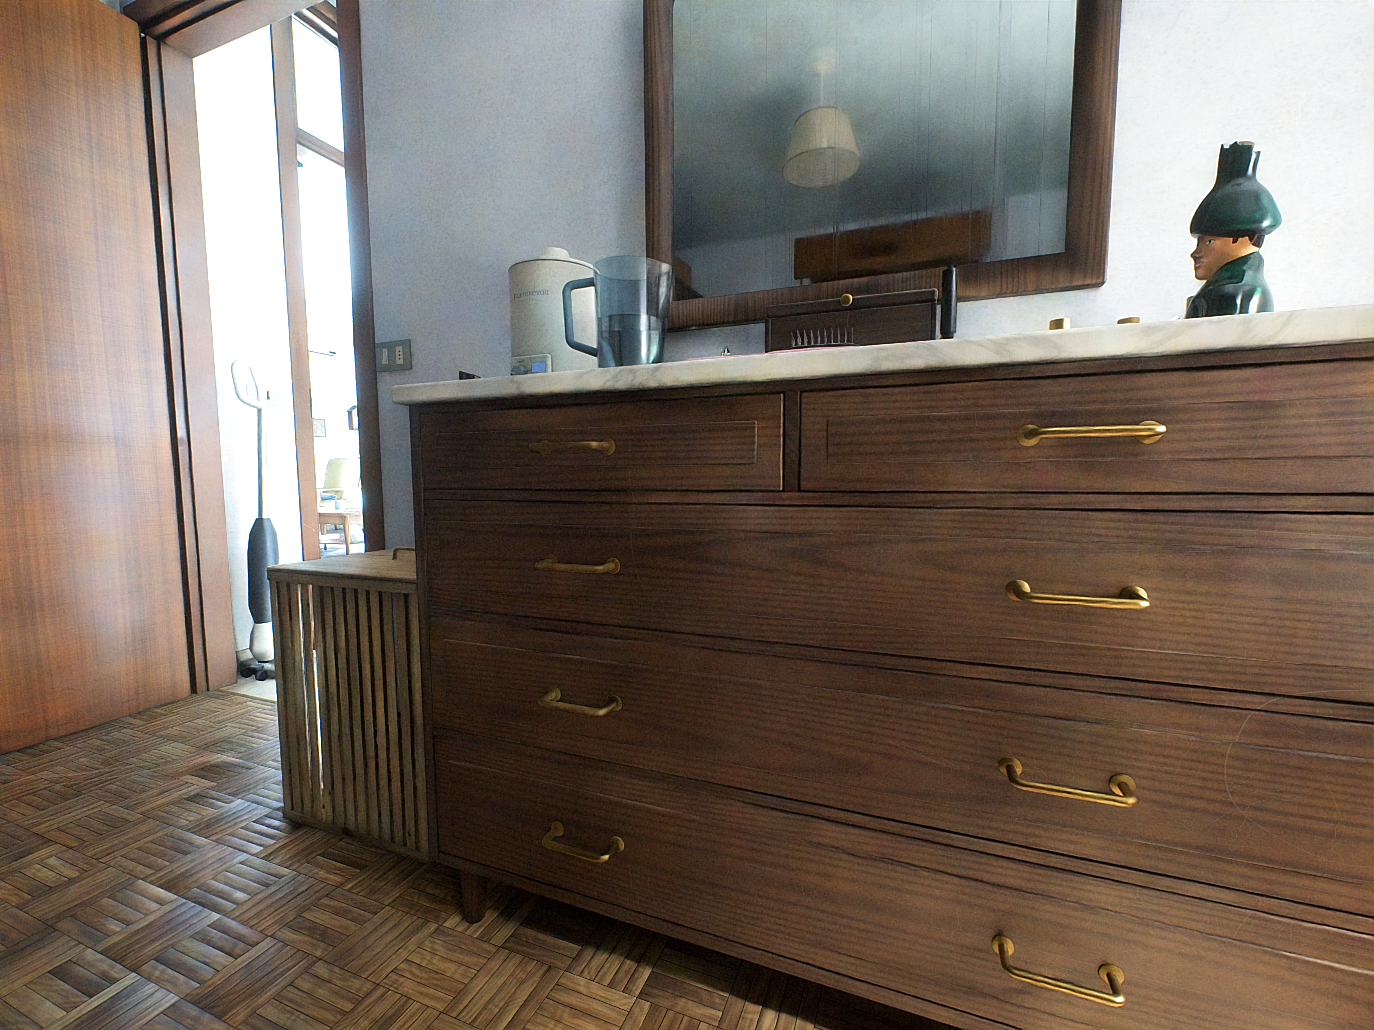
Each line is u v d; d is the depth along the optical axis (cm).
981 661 61.0
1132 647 55.6
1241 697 53.2
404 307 150.6
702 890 75.0
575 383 74.3
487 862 89.0
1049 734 58.8
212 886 105.3
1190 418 52.6
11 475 154.3
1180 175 90.2
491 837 87.8
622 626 77.6
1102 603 52.8
